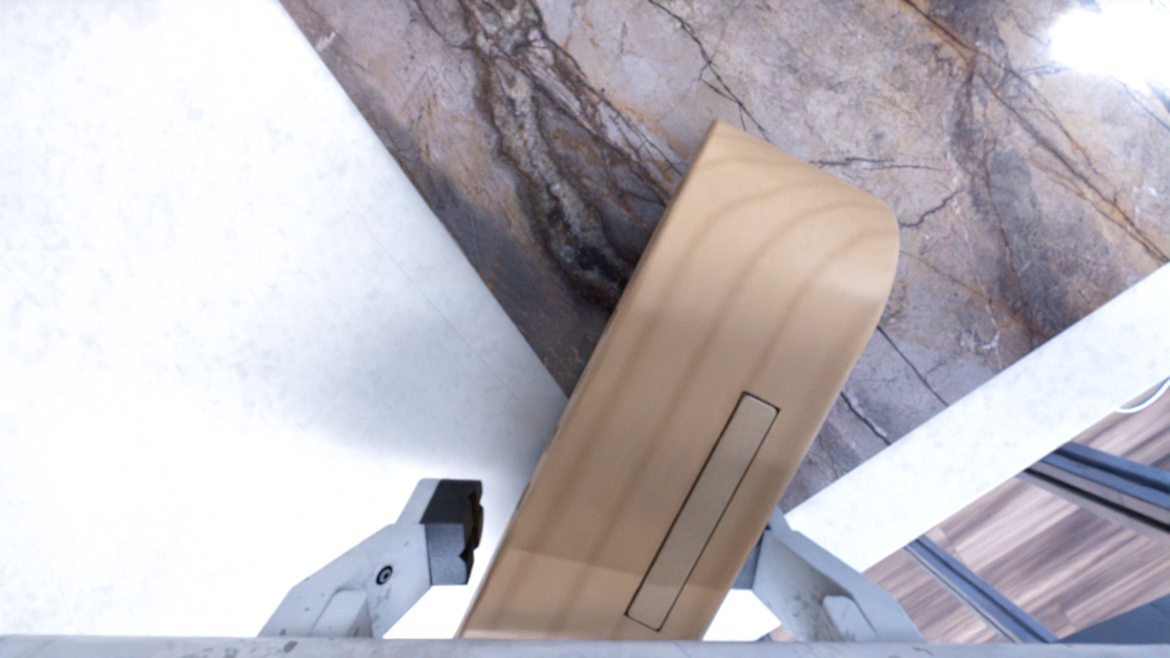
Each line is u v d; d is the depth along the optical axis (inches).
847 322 3.19
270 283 6.48
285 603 2.93
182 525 6.79
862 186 6.04
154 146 6.38
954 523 42.66
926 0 5.85
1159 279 6.10
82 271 6.55
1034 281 6.07
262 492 6.71
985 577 42.95
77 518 6.83
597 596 3.41
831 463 6.33
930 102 5.94
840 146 6.01
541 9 6.00
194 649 2.37
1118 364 6.20
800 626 3.60
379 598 3.41
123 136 6.39
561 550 3.39
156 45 6.28
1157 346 6.17
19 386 6.71
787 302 3.20
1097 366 6.21
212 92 6.30
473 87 6.10
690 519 3.32
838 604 3.09
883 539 6.48
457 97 6.12
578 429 3.32
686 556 3.34
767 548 3.78
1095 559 42.50
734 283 3.20
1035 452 6.32
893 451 6.38
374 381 6.54
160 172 6.41
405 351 6.49
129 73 6.32
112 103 6.36
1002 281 6.08
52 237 6.53
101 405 6.69
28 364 6.68
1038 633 24.00
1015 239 6.03
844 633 2.89
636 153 6.10
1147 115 5.87
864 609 3.06
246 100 6.30
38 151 6.44
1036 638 24.06
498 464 6.57
